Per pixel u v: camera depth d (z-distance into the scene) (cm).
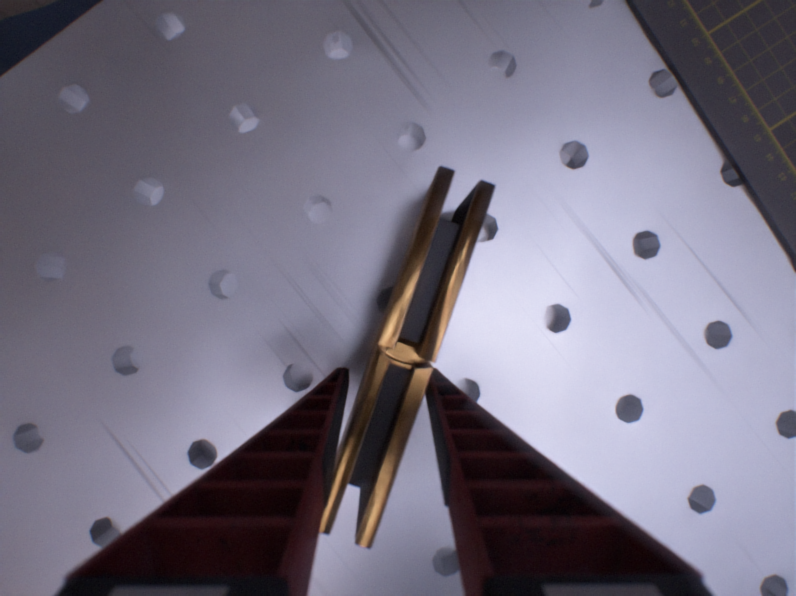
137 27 16.3
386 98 16.5
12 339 16.0
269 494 8.5
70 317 16.0
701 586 6.2
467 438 10.7
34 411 15.9
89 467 16.0
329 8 16.5
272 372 16.2
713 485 16.6
